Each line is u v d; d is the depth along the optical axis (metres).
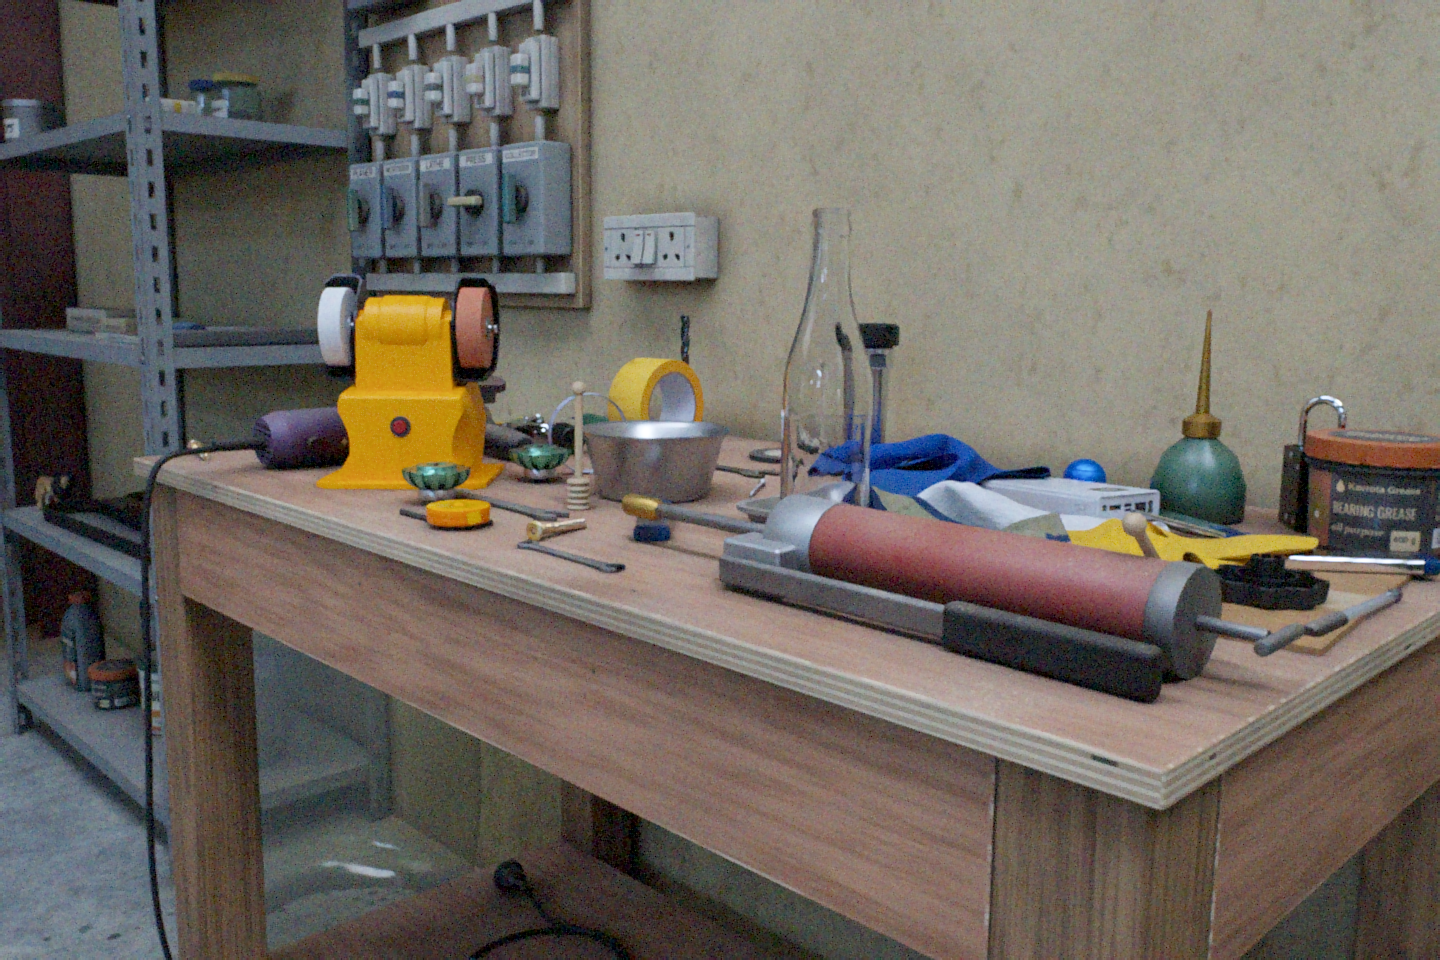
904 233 1.364
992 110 1.269
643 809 0.756
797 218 1.476
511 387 1.943
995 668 0.620
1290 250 1.068
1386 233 1.012
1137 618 0.598
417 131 2.034
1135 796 0.501
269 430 1.233
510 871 1.614
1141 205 1.162
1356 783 0.707
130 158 1.922
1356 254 1.030
